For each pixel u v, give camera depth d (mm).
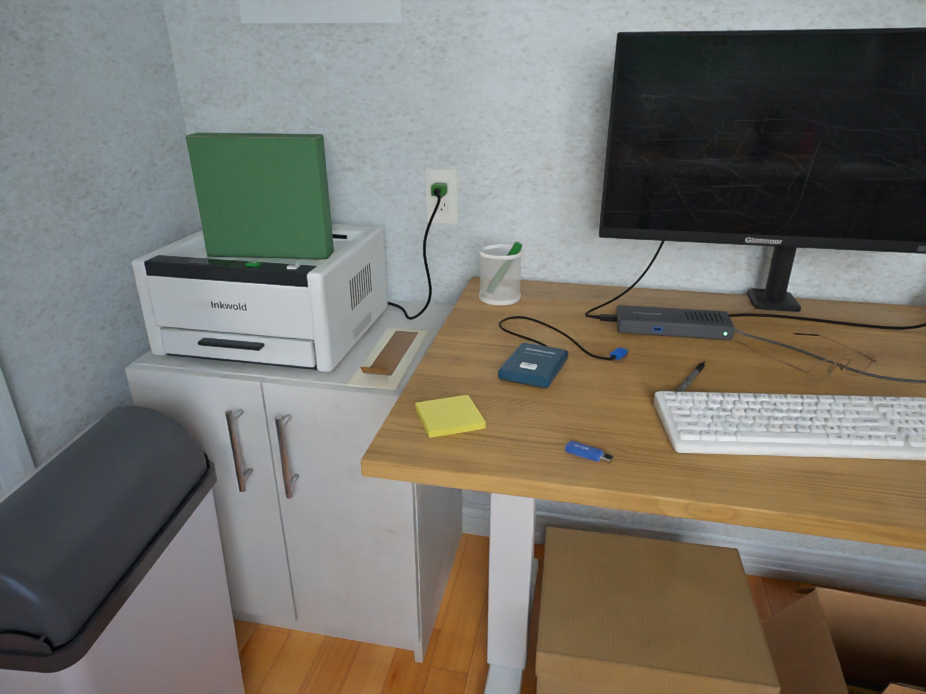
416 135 1340
